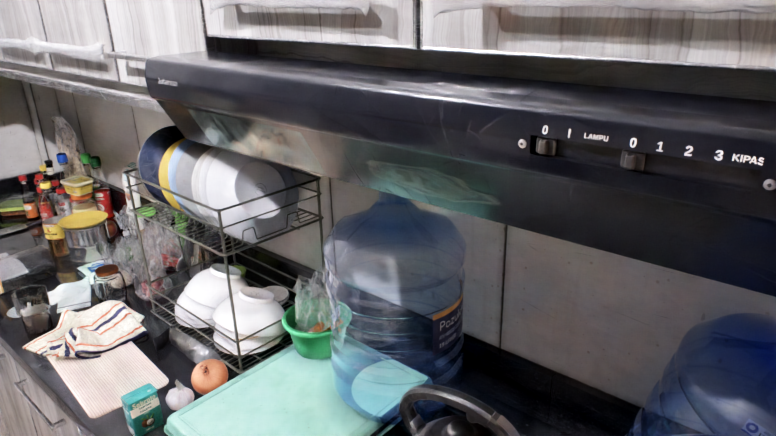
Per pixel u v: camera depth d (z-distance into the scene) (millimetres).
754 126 406
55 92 2471
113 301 1550
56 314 1634
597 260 1027
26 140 2501
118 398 1284
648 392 1036
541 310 1137
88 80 1427
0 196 2454
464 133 549
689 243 475
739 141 404
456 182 609
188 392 1244
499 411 1221
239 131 844
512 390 1219
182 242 1926
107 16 1225
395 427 1175
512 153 523
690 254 484
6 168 2467
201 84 824
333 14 792
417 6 701
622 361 1052
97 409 1252
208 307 1516
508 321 1200
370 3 744
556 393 1145
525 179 537
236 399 1210
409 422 953
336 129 669
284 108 717
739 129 406
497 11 631
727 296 899
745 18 485
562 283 1088
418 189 667
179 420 1155
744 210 413
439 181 625
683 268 502
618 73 670
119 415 1238
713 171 423
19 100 2447
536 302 1140
